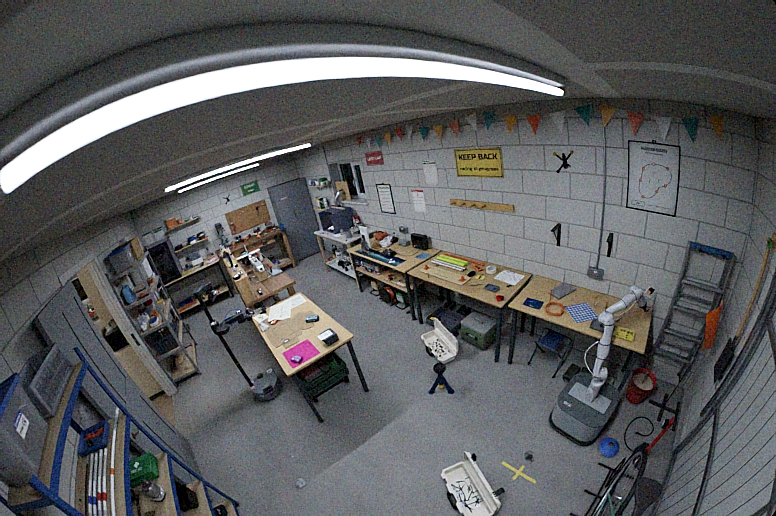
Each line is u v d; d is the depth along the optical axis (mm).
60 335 874
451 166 2817
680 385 1412
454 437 1929
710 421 688
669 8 117
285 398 2629
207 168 2003
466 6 258
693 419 914
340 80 591
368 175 4041
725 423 503
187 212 4776
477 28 341
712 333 932
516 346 2681
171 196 4492
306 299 2994
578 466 1340
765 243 508
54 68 80
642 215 1492
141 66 158
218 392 2778
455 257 3191
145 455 1004
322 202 5446
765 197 491
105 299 2095
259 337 3746
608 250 1772
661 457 1013
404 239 3891
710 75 269
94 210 1155
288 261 5840
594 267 1976
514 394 2155
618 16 203
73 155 281
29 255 833
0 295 462
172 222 4542
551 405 1921
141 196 1979
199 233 4910
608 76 653
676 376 1451
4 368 345
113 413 1057
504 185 2420
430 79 762
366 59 329
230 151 1464
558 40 372
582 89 1057
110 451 708
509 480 1456
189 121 505
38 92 85
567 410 1572
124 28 109
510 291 2372
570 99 1590
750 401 352
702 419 788
